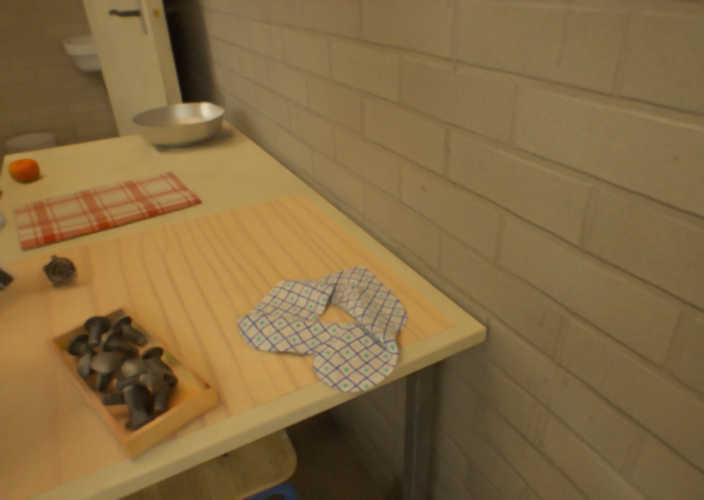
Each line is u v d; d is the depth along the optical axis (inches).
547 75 18.74
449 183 25.92
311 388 22.27
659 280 16.96
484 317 26.36
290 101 42.34
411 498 33.15
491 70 21.18
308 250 32.91
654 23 14.86
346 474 51.10
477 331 25.39
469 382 29.38
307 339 24.75
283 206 38.97
